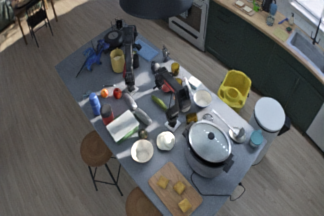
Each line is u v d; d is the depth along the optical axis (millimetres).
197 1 2947
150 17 928
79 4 4492
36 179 2350
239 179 1439
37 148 2592
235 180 1437
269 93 2819
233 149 1567
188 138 1451
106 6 4344
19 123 2803
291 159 2446
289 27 2389
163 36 3723
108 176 2423
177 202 1354
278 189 2252
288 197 2176
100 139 1939
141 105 1795
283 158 2466
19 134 2699
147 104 1799
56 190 2297
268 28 2391
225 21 2768
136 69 2013
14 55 3698
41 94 3096
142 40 2235
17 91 3152
